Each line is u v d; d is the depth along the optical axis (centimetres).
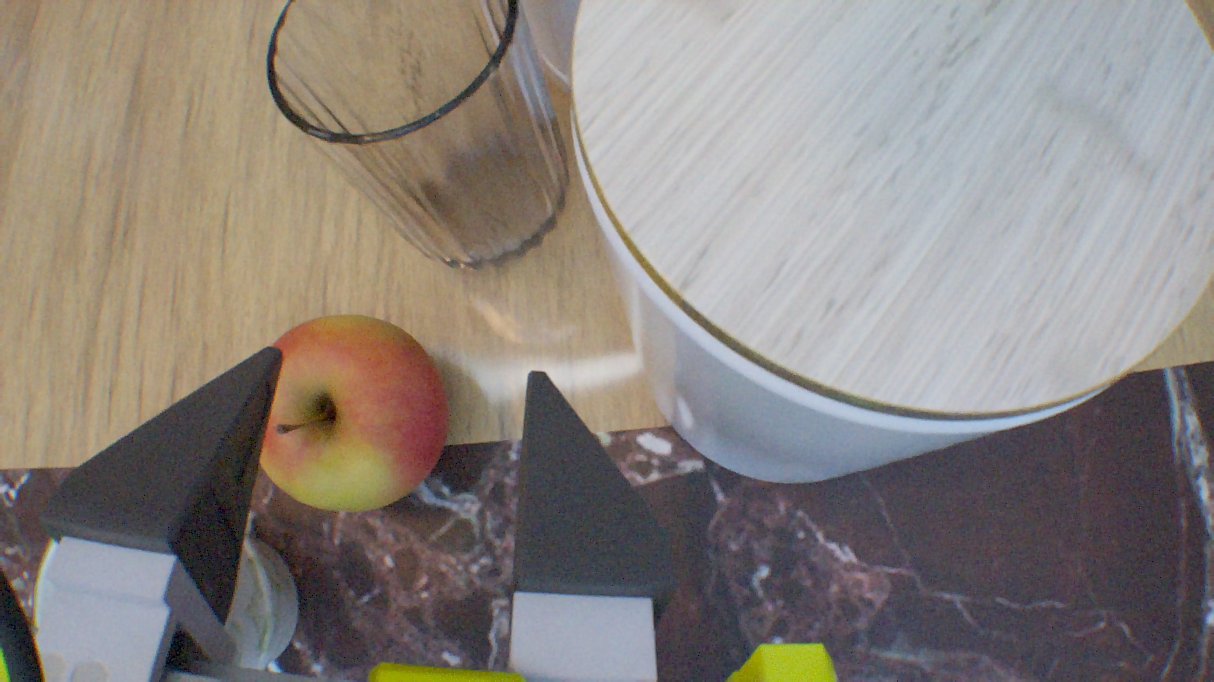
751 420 11.8
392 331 20.6
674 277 8.6
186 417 12.8
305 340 19.5
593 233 25.1
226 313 25.9
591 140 9.2
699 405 13.9
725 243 8.7
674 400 16.4
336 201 26.5
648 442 23.3
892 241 8.5
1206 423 21.3
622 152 9.1
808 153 8.9
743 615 21.7
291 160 27.2
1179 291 7.9
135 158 28.3
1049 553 21.0
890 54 9.1
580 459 13.6
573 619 11.0
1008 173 8.5
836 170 8.8
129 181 28.1
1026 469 21.8
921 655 20.8
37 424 25.7
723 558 22.2
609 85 9.4
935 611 21.1
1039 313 8.1
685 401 14.9
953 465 22.1
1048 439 21.9
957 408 7.9
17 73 31.0
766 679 10.7
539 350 24.3
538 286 24.9
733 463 19.9
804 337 8.3
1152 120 8.5
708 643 21.6
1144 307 7.9
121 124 29.0
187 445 12.1
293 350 19.3
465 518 23.3
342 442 18.8
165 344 25.9
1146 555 20.6
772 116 9.0
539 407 15.0
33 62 31.0
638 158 9.1
